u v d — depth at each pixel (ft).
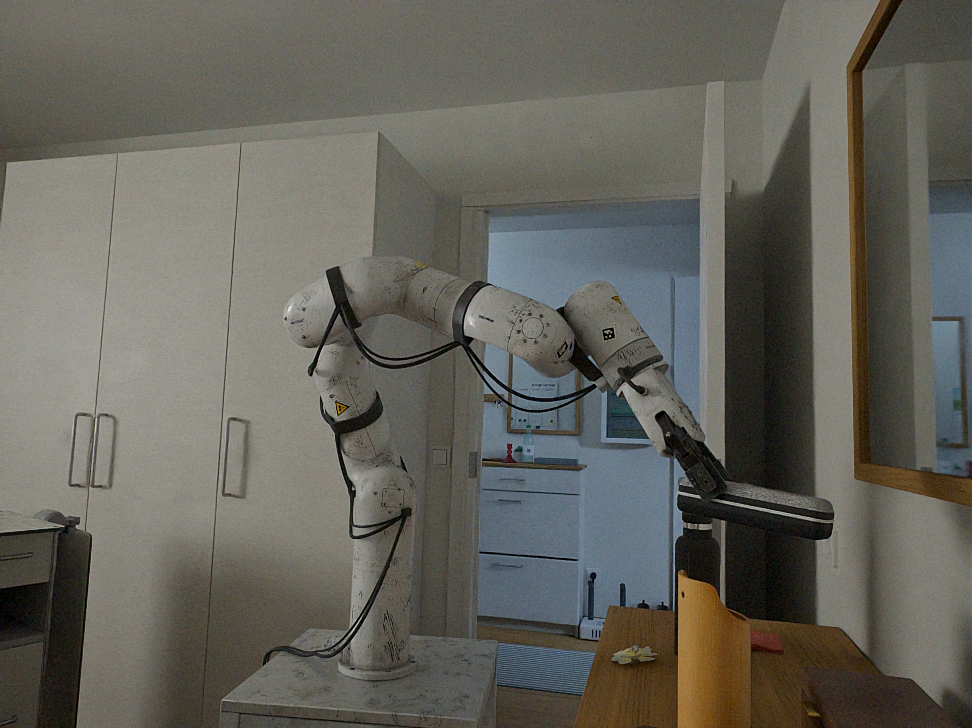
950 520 2.713
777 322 6.773
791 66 6.138
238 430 7.060
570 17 6.867
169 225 7.536
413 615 8.091
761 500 2.395
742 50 7.358
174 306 7.412
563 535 12.665
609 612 4.507
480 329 2.794
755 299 7.712
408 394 7.877
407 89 8.449
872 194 3.620
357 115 9.207
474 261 8.606
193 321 7.332
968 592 2.550
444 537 8.347
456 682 3.286
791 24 6.153
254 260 7.216
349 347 3.505
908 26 3.108
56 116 9.536
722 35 7.093
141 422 7.370
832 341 4.598
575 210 8.567
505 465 13.053
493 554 12.980
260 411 7.017
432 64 7.845
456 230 8.712
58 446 7.615
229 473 7.036
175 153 7.613
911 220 3.052
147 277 7.541
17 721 5.494
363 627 3.358
